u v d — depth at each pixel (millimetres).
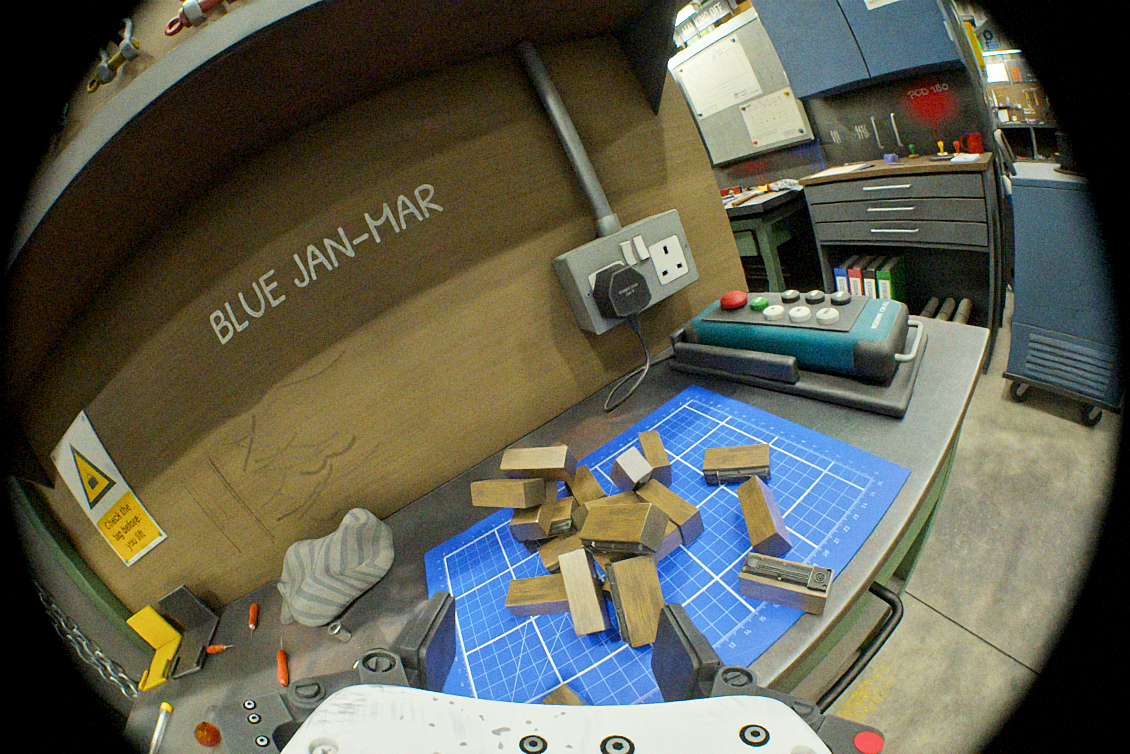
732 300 339
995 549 483
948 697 310
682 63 1946
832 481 184
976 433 785
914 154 1006
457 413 378
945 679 350
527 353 391
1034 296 532
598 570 212
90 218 112
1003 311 1063
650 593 154
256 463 304
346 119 265
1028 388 659
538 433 407
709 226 441
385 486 365
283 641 234
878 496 157
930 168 796
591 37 319
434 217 323
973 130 712
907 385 198
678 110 386
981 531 554
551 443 377
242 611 290
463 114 305
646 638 146
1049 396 606
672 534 181
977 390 900
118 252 174
